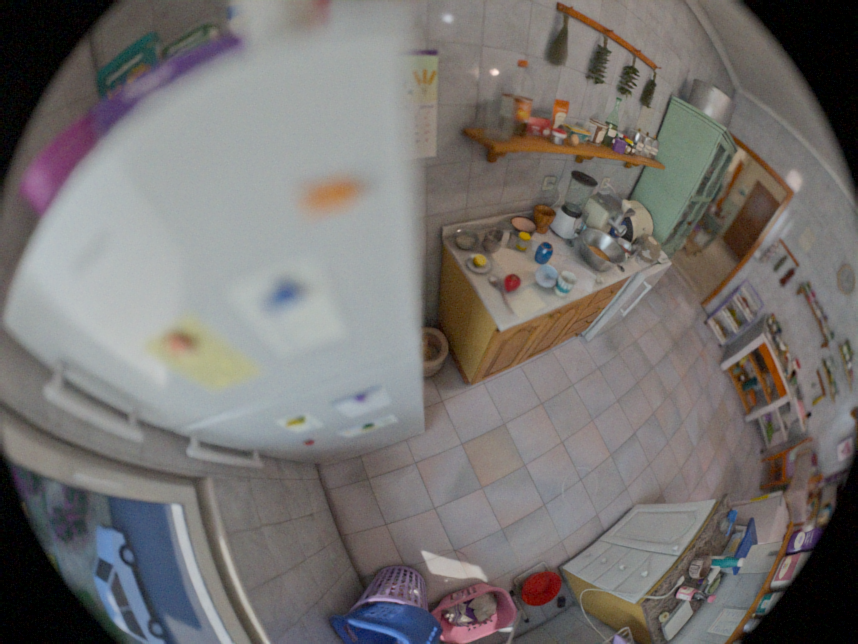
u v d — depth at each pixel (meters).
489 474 1.381
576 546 1.043
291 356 0.352
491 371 1.499
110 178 0.064
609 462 1.347
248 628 0.209
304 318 0.300
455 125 0.773
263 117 0.115
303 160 0.157
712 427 1.314
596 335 1.835
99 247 0.088
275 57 0.083
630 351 1.832
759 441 1.006
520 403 1.635
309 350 0.358
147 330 0.183
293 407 0.499
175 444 0.418
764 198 1.712
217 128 0.102
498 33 0.472
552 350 1.856
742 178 2.146
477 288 1.043
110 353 0.159
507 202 1.195
